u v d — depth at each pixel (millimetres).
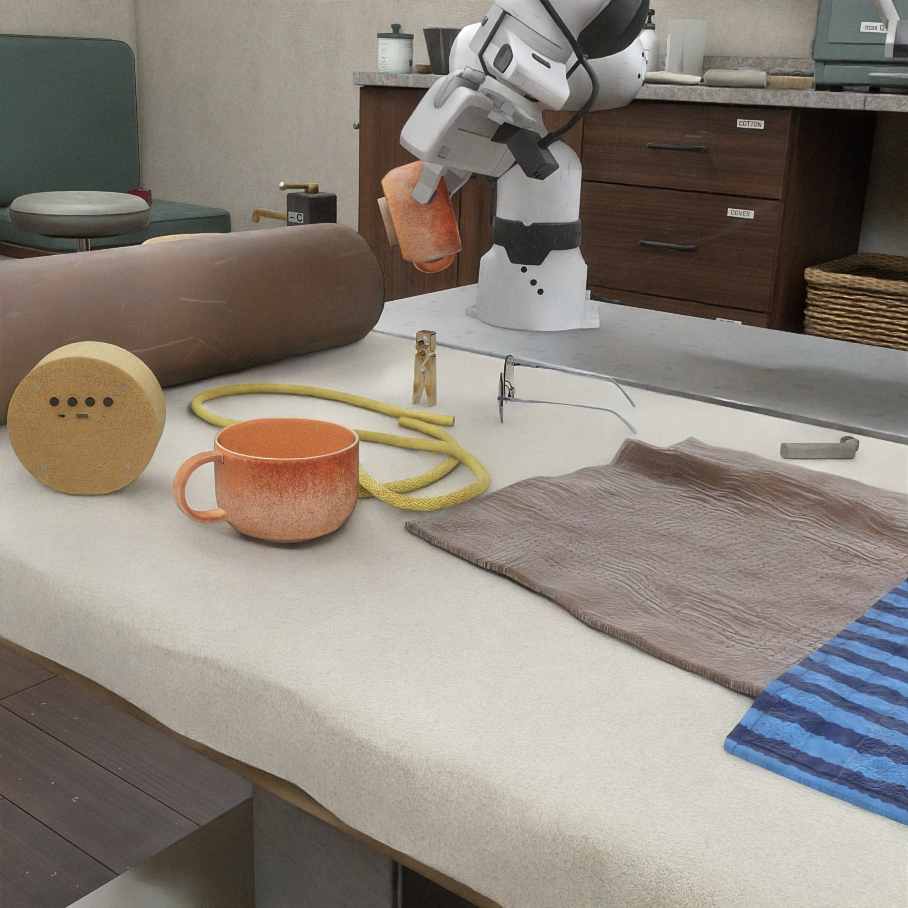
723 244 2574
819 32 2419
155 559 790
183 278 1157
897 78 2348
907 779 558
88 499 894
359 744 607
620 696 641
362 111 3118
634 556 817
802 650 687
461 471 986
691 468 946
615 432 1104
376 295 1372
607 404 1205
